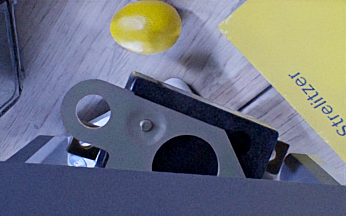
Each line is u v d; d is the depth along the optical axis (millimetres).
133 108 103
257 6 203
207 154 107
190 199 55
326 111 219
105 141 103
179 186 58
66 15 290
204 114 106
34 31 308
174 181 60
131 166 104
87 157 121
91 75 310
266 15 204
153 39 240
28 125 367
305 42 204
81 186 56
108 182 58
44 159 102
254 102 271
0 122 380
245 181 61
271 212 53
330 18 194
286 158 124
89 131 103
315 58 207
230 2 241
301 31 202
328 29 197
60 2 286
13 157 101
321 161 118
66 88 326
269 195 58
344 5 189
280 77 219
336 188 61
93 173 60
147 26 238
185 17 256
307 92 218
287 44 208
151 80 108
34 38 312
